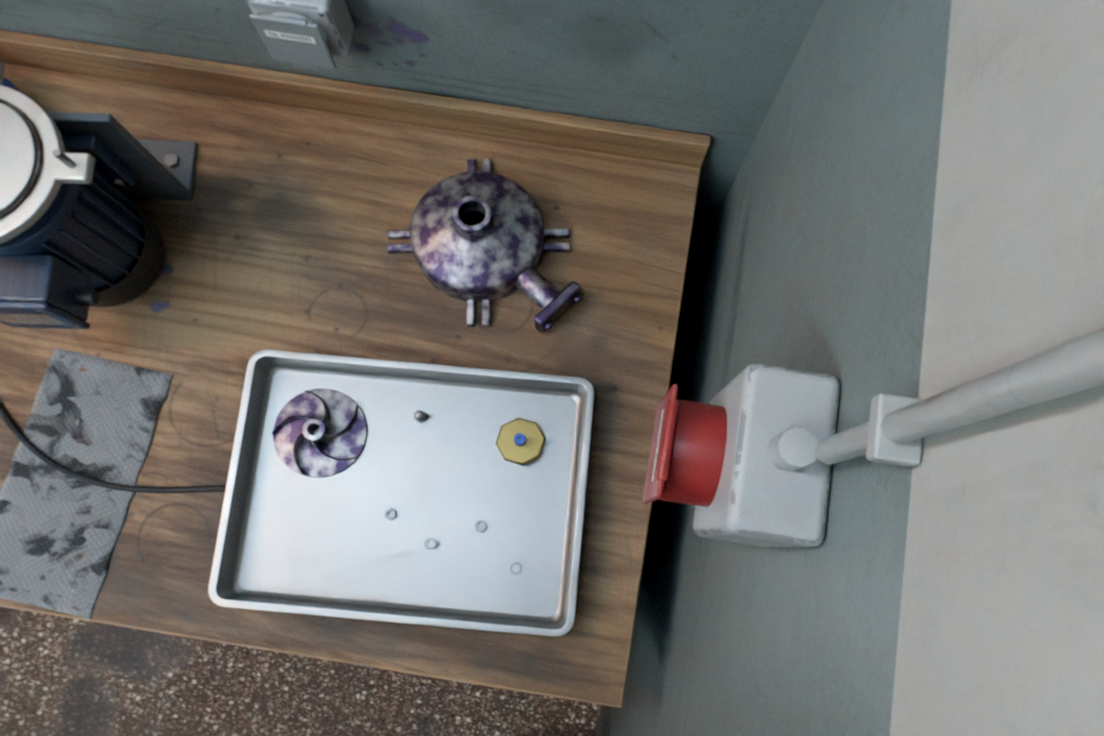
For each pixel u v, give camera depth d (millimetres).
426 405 997
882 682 381
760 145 958
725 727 661
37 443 984
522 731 1773
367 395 999
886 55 536
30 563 956
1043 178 314
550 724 1776
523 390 1001
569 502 975
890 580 392
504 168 1063
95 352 1010
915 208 440
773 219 811
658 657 1079
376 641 945
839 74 649
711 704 725
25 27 1019
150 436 988
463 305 1026
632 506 978
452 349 1015
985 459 322
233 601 914
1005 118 354
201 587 956
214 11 921
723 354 971
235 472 943
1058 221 298
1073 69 306
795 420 504
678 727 859
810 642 491
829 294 574
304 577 956
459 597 953
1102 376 233
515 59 920
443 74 973
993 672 291
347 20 873
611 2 799
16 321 884
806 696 482
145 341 1013
